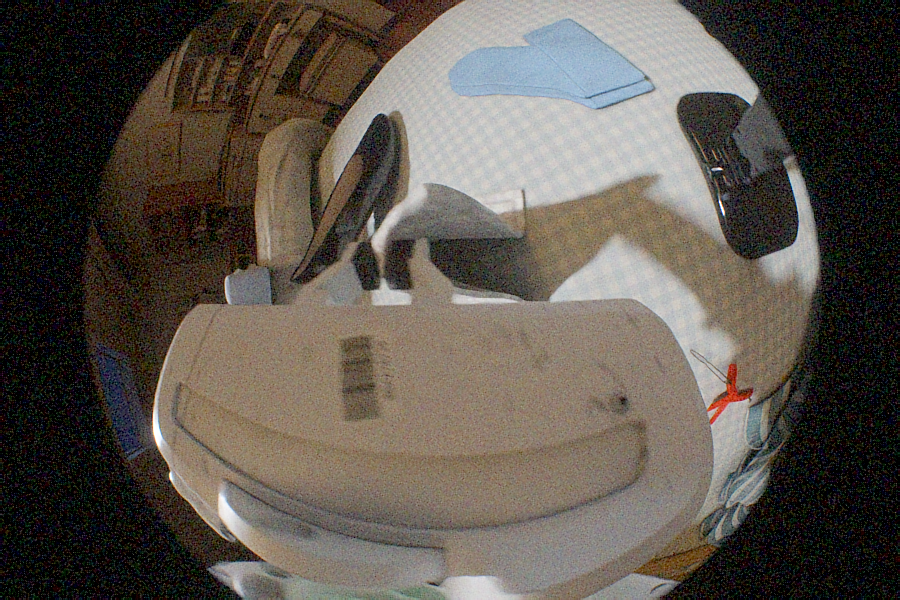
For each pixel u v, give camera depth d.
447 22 0.162
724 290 0.083
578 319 0.054
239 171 1.100
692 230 0.098
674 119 0.079
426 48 0.193
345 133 0.326
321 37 0.656
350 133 0.316
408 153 0.243
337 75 0.786
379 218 0.288
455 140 0.203
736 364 0.074
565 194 0.156
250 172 1.193
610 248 0.144
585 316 0.055
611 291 0.148
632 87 0.088
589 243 0.153
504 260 0.198
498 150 0.179
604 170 0.133
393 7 0.764
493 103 0.168
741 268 0.069
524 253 0.186
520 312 0.056
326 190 0.384
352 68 0.786
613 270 0.145
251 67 0.510
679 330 0.114
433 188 0.076
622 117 0.109
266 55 0.421
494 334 0.052
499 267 0.202
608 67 0.090
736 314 0.076
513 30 0.126
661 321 0.050
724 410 0.075
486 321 0.054
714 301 0.091
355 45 0.657
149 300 1.073
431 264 0.083
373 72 0.988
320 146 0.433
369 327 0.053
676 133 0.083
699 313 0.101
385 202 0.276
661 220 0.114
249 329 0.051
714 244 0.086
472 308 0.058
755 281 0.059
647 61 0.066
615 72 0.089
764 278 0.050
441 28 0.171
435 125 0.213
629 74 0.081
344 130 0.326
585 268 0.158
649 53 0.058
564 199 0.157
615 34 0.068
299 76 0.907
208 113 0.590
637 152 0.112
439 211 0.100
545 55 0.119
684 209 0.099
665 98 0.075
